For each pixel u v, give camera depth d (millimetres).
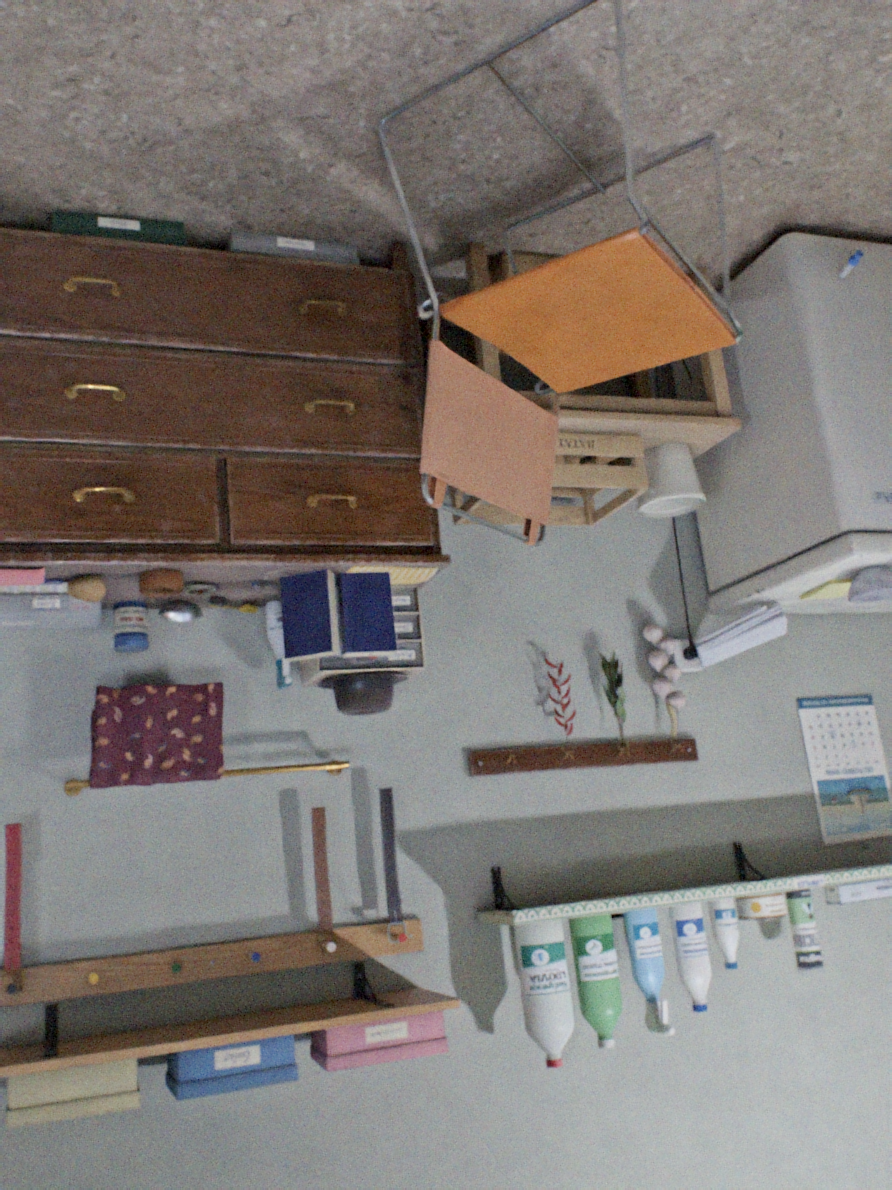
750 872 2692
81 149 2032
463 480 1951
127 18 1733
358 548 2183
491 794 2516
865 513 2341
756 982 2612
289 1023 1999
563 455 2526
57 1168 2012
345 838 2371
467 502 2525
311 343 2262
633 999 2494
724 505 2735
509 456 2093
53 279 2107
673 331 2021
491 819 2499
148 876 2212
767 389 2572
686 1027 2518
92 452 2036
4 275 2076
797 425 2468
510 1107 2329
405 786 2450
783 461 2515
